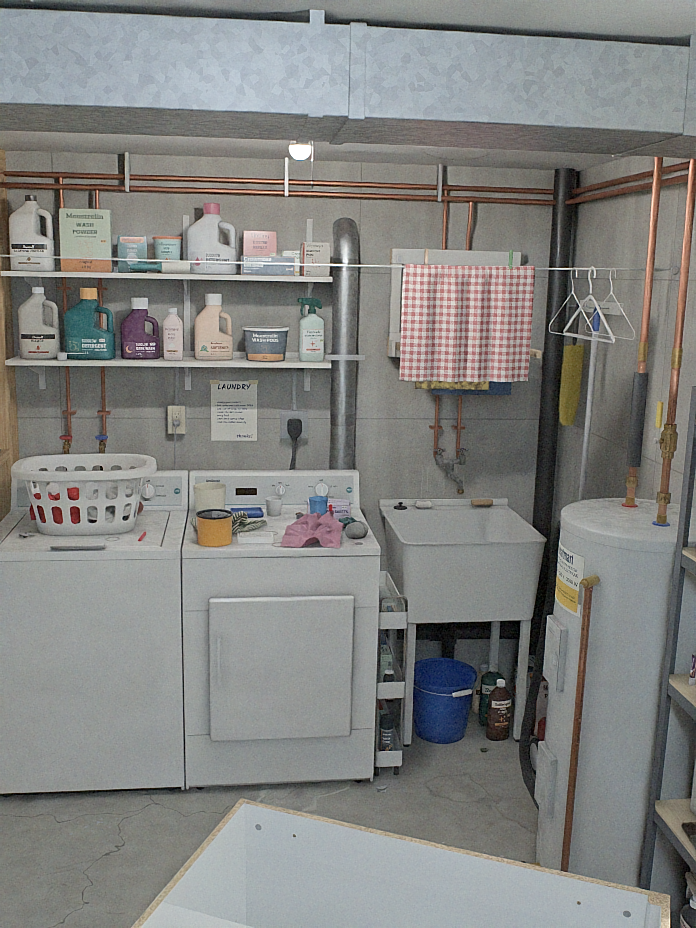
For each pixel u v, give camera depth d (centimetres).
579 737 246.6
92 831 300.2
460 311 282.6
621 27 160.7
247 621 309.4
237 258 366.4
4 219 348.9
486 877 180.0
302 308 353.9
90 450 374.8
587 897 173.4
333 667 316.6
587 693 246.5
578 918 174.8
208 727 318.8
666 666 228.0
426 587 344.2
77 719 311.9
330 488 363.8
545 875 175.5
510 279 282.7
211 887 184.4
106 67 153.1
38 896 267.7
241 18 161.2
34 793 316.8
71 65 152.3
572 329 383.3
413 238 373.3
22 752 311.9
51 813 309.6
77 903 265.3
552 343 381.4
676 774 245.4
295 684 316.2
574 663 249.2
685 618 235.3
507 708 363.8
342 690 318.8
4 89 151.8
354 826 189.3
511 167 369.5
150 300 365.6
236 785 326.4
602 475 352.5
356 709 324.3
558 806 259.6
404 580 345.1
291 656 313.9
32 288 342.2
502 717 363.7
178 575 305.8
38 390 367.4
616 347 339.1
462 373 288.1
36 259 336.6
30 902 265.0
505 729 365.6
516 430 395.4
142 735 316.0
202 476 358.3
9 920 257.2
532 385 392.1
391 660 337.4
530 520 404.7
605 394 349.4
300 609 310.8
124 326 348.6
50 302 344.7
